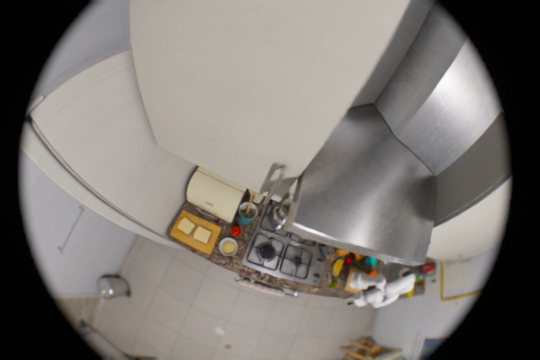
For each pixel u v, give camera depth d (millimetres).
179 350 670
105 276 742
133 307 802
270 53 168
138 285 1001
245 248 873
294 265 866
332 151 349
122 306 736
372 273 869
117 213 371
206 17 132
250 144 327
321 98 198
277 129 272
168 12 119
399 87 259
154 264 1231
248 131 299
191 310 1059
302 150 290
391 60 262
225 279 1392
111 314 580
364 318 1243
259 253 869
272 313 1246
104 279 656
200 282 1293
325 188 284
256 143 318
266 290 864
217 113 286
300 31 130
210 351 779
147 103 320
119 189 363
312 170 341
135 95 294
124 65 201
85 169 207
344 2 78
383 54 263
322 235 266
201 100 270
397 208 263
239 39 159
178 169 738
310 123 239
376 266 953
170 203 772
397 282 455
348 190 264
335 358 820
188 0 104
